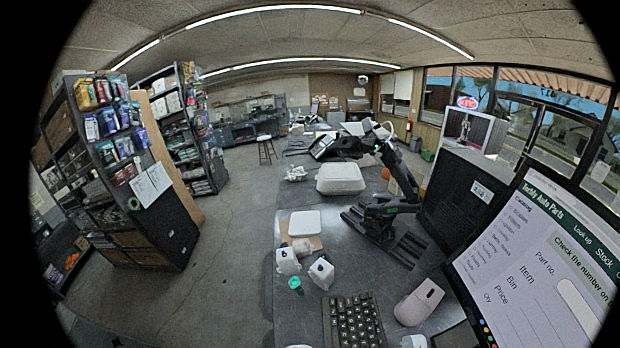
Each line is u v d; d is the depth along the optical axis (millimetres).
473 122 2179
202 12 620
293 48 2321
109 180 442
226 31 1133
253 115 5131
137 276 834
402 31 1461
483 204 248
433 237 430
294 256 343
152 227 805
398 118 4792
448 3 605
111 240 615
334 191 646
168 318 648
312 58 2959
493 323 118
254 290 1099
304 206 617
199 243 1470
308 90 5382
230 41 1430
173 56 1109
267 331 813
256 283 1161
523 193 133
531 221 114
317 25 1471
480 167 252
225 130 4723
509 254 139
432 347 181
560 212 69
